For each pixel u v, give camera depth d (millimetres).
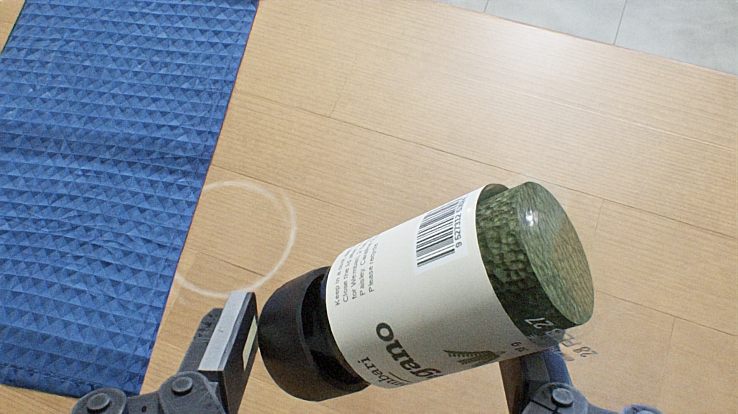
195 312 282
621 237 277
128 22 344
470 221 145
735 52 1327
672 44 1348
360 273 164
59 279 291
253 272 286
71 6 352
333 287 169
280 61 328
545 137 299
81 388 271
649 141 293
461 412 256
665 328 261
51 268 293
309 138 310
